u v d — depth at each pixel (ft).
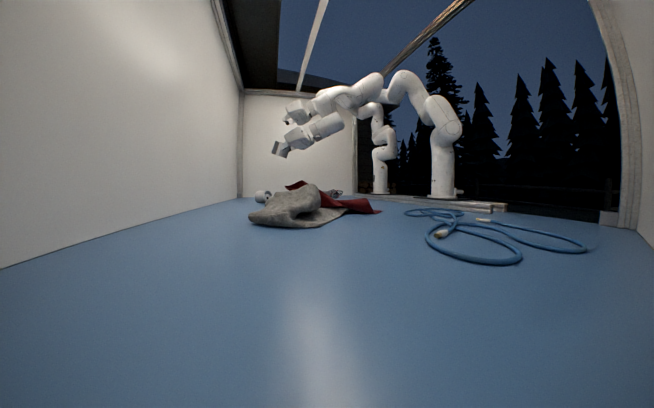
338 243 0.710
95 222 0.593
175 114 1.351
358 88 2.053
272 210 1.092
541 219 0.995
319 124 2.024
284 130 4.619
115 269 0.358
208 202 2.338
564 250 0.380
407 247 0.635
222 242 0.696
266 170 4.606
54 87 0.306
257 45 5.069
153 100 1.003
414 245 0.653
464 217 1.241
